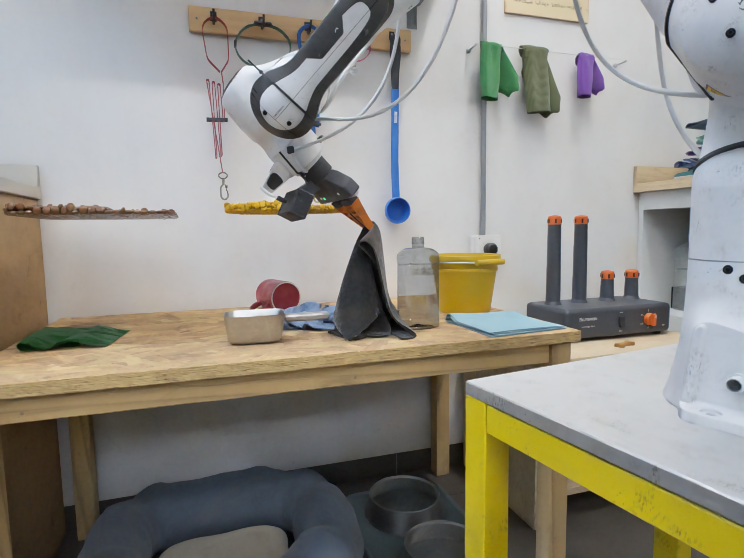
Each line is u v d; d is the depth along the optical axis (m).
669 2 0.433
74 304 1.232
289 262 1.385
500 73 1.485
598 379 0.562
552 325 0.987
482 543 0.555
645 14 1.675
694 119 1.782
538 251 1.632
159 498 1.160
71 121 1.194
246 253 1.347
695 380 0.450
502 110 1.544
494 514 0.556
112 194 1.235
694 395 0.453
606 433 0.415
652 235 1.744
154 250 1.276
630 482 0.382
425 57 1.451
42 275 1.188
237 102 0.793
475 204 1.546
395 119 1.393
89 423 1.227
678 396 0.468
